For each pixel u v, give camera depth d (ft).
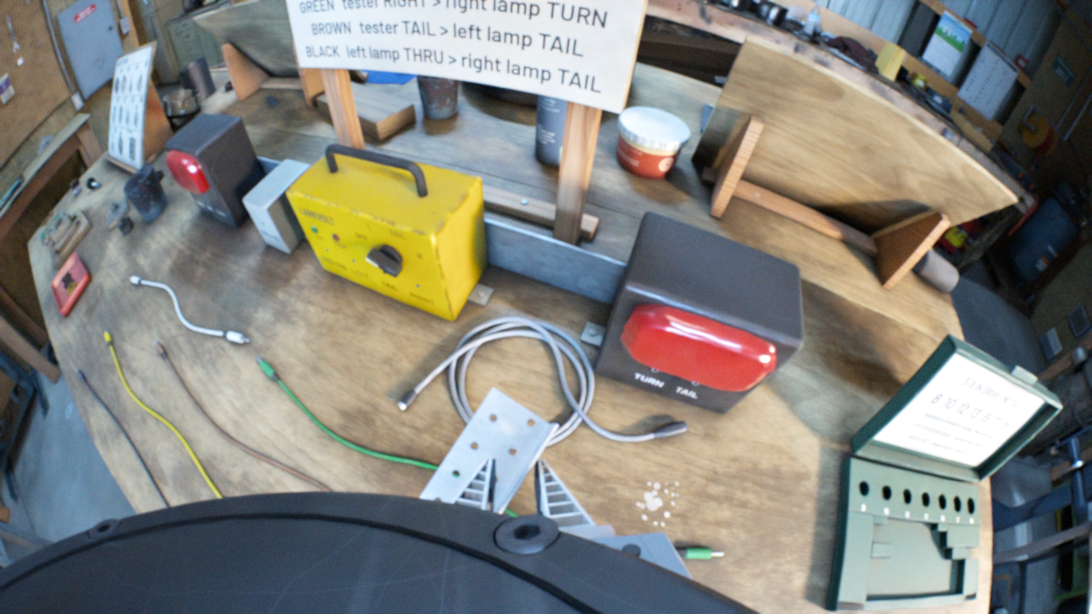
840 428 1.260
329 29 1.017
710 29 5.492
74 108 2.268
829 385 1.371
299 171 1.329
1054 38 2.858
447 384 1.203
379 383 1.165
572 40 0.917
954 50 4.965
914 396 0.917
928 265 1.779
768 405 1.294
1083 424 1.872
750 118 1.452
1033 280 6.213
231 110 2.168
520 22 0.908
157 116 1.646
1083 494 1.476
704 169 2.050
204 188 1.202
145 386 0.917
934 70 5.880
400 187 1.101
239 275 1.309
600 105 1.053
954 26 4.563
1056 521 3.040
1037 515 2.105
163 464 0.787
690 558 0.966
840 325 1.567
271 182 1.277
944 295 1.862
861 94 1.066
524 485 1.052
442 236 1.045
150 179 1.289
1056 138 4.021
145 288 1.160
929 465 1.098
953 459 1.089
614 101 1.030
